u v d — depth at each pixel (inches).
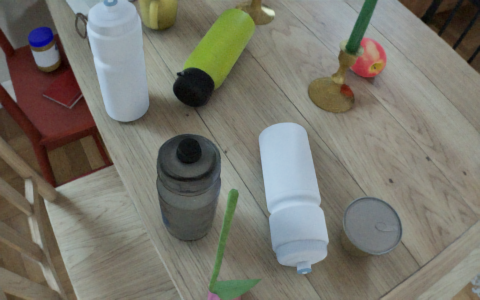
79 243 31.91
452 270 21.02
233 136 25.21
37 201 29.69
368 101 28.05
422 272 20.88
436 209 23.35
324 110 27.13
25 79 41.71
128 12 19.26
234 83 27.83
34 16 52.08
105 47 19.64
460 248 21.87
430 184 24.39
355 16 34.05
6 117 60.12
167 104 26.25
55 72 42.60
